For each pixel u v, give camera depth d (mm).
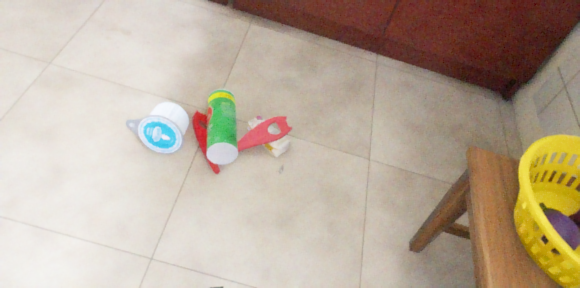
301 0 1277
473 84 1440
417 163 1156
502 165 770
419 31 1283
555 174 742
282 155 1067
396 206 1051
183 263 845
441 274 963
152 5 1308
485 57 1306
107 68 1110
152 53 1181
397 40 1316
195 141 1032
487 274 625
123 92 1074
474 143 1259
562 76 1197
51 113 987
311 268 900
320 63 1322
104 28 1198
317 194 1019
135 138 998
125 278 802
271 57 1287
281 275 876
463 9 1214
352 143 1147
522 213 653
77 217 852
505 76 1341
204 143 1003
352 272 916
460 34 1268
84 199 878
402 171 1126
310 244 934
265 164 1038
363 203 1034
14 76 1027
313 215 981
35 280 765
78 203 870
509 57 1293
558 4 1160
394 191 1079
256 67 1244
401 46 1386
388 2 1236
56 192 874
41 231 819
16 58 1062
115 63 1127
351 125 1187
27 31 1125
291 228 947
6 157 895
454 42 1289
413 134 1222
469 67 1398
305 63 1306
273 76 1237
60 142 946
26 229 815
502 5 1187
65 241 818
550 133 1177
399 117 1253
